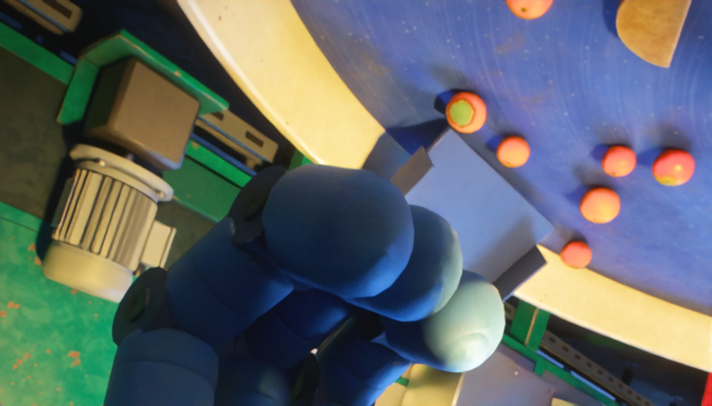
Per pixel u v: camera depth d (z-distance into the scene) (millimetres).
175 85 969
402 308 84
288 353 102
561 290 1608
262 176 83
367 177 71
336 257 71
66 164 1028
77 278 937
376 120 1195
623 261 1462
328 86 1083
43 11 1030
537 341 2032
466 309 90
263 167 1475
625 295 1633
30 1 1015
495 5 780
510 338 1933
